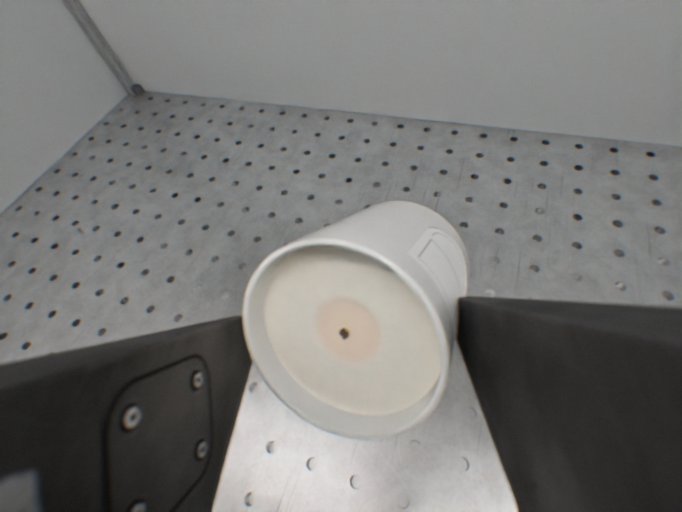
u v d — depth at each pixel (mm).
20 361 51
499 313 67
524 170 552
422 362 88
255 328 100
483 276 462
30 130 666
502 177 550
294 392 103
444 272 93
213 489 73
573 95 527
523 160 563
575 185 524
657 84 480
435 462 357
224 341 86
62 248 585
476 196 536
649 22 429
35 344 491
